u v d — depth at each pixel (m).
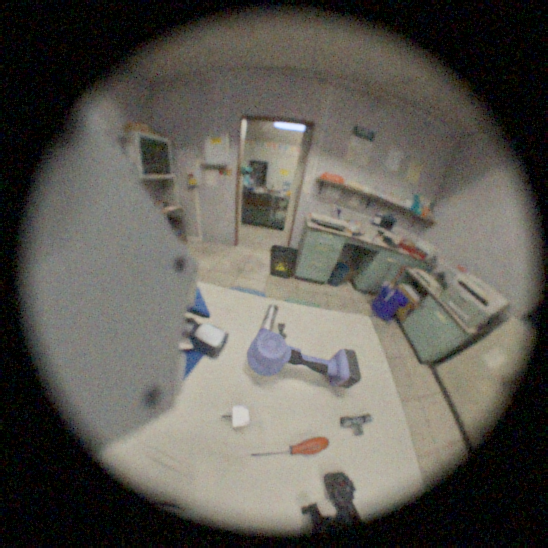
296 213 1.896
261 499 0.079
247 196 3.123
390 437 0.150
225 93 1.030
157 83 0.833
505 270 0.527
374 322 1.356
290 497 0.083
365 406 0.210
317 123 1.188
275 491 0.090
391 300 1.213
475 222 0.822
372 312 1.403
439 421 0.472
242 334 0.335
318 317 0.425
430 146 1.003
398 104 0.845
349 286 1.893
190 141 1.401
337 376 0.225
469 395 0.428
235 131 1.327
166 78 0.797
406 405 0.626
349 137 1.220
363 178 1.473
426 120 0.843
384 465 0.110
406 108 0.843
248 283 1.601
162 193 1.884
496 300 0.434
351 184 1.422
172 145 1.423
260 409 0.199
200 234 2.272
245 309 0.406
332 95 0.962
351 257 2.110
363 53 0.470
